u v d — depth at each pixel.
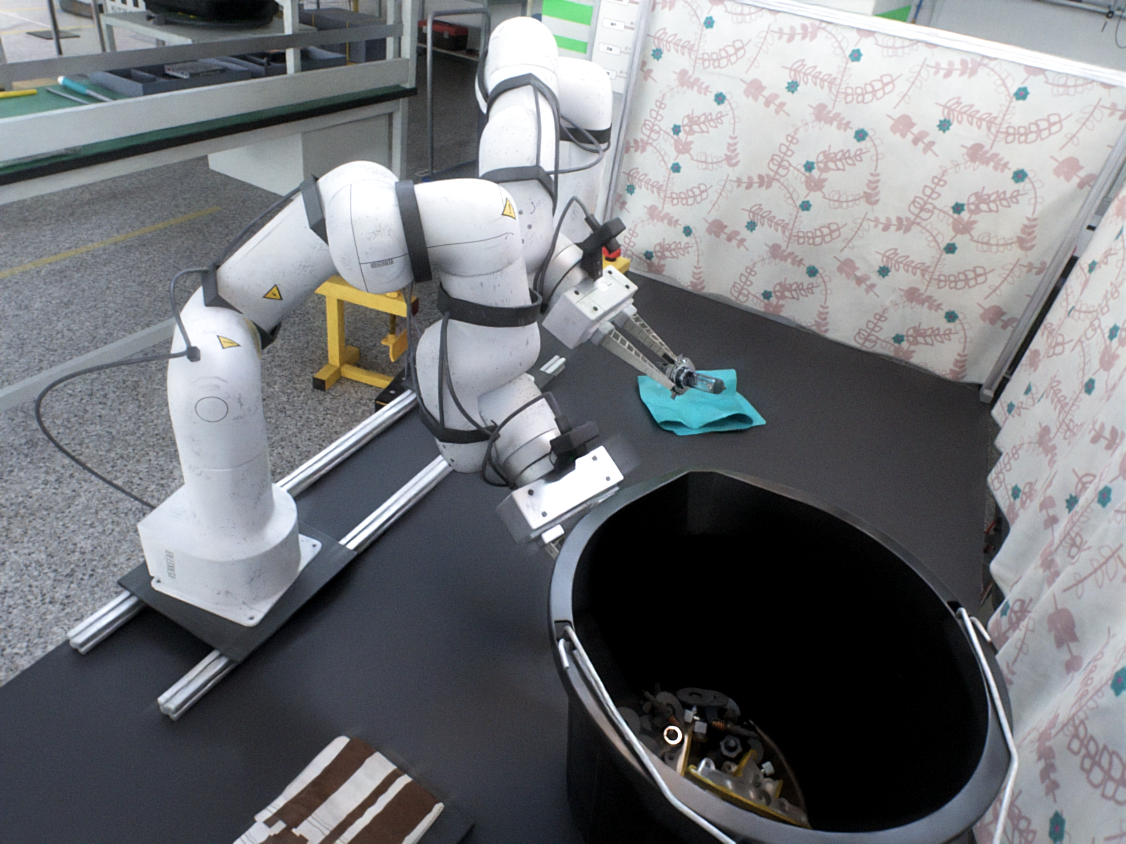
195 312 0.700
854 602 0.652
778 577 0.693
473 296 0.661
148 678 0.719
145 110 1.840
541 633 0.829
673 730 0.690
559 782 0.692
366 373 2.510
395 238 0.607
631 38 1.640
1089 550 0.718
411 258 0.616
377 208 0.605
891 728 0.607
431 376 0.693
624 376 1.300
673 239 1.622
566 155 1.851
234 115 2.141
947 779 0.494
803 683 0.706
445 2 6.796
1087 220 1.209
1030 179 1.257
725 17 1.357
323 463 0.979
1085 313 1.106
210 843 0.607
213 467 0.682
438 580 0.871
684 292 1.619
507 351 0.699
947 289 1.398
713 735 0.736
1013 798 0.656
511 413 0.760
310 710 0.716
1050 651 0.746
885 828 0.537
